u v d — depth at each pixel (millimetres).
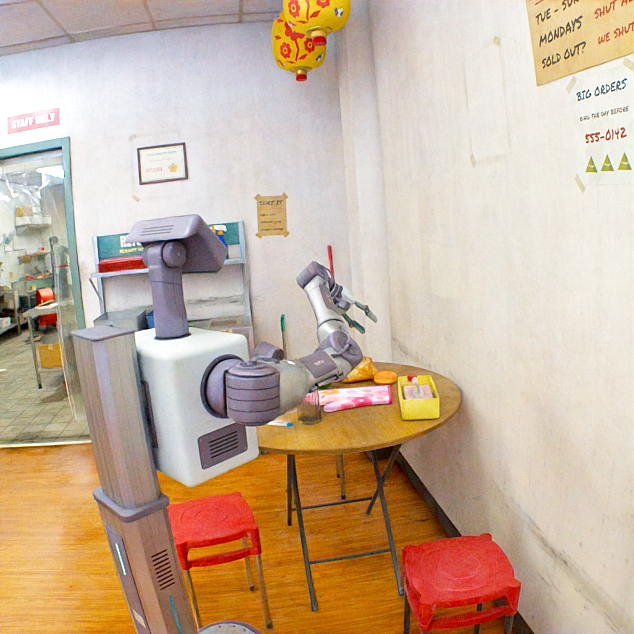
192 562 1595
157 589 975
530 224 1421
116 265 3148
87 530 2415
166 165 3354
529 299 1475
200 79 3296
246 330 3163
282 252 3590
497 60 1443
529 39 1244
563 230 1260
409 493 2701
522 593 1565
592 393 1192
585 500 1224
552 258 1329
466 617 1246
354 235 3039
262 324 3650
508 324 1620
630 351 1037
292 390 973
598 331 1154
